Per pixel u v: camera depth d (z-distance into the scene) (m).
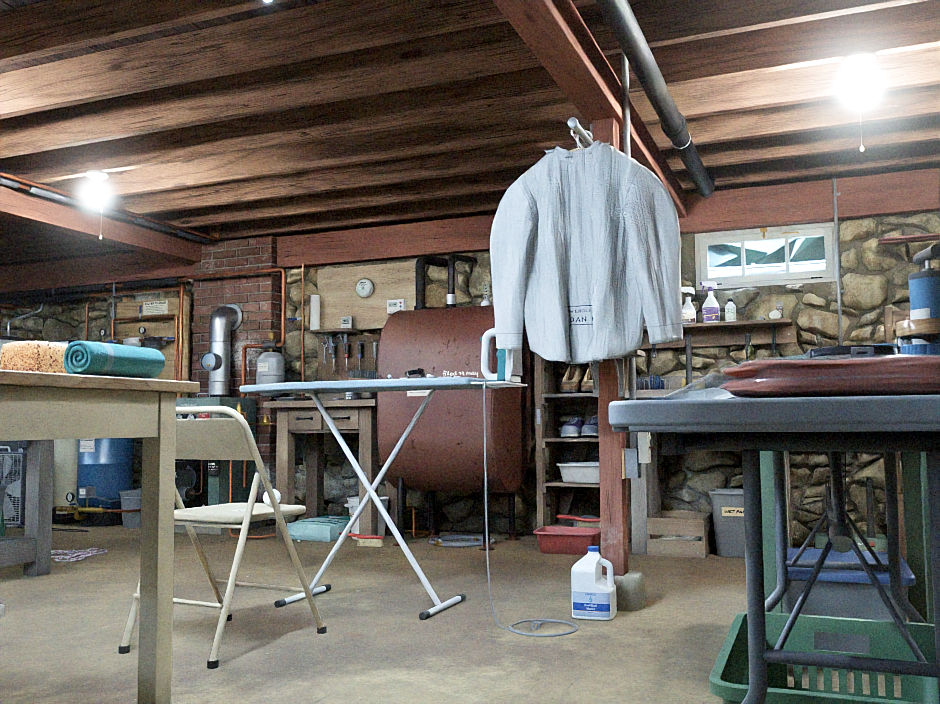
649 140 4.058
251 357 6.212
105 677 2.446
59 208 5.248
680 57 3.472
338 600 3.489
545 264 3.047
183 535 5.603
